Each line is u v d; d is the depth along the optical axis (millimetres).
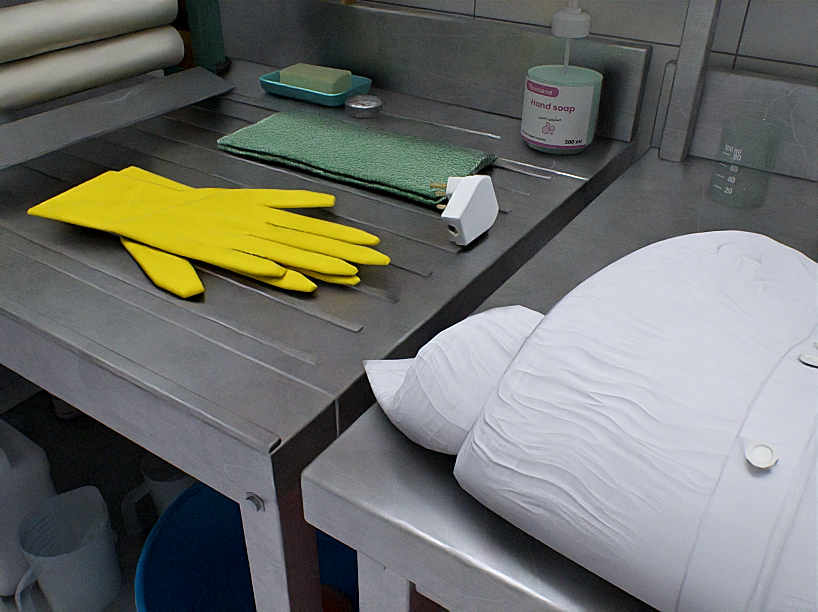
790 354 342
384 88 969
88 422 1465
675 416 306
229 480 488
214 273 573
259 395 456
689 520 288
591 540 316
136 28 841
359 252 576
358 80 963
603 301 370
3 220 644
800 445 282
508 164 766
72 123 757
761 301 399
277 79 980
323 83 920
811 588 260
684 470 294
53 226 641
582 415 326
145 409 470
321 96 904
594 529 314
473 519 376
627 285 382
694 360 324
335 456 412
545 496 329
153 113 805
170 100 833
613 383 326
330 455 413
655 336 339
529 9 848
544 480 329
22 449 1088
